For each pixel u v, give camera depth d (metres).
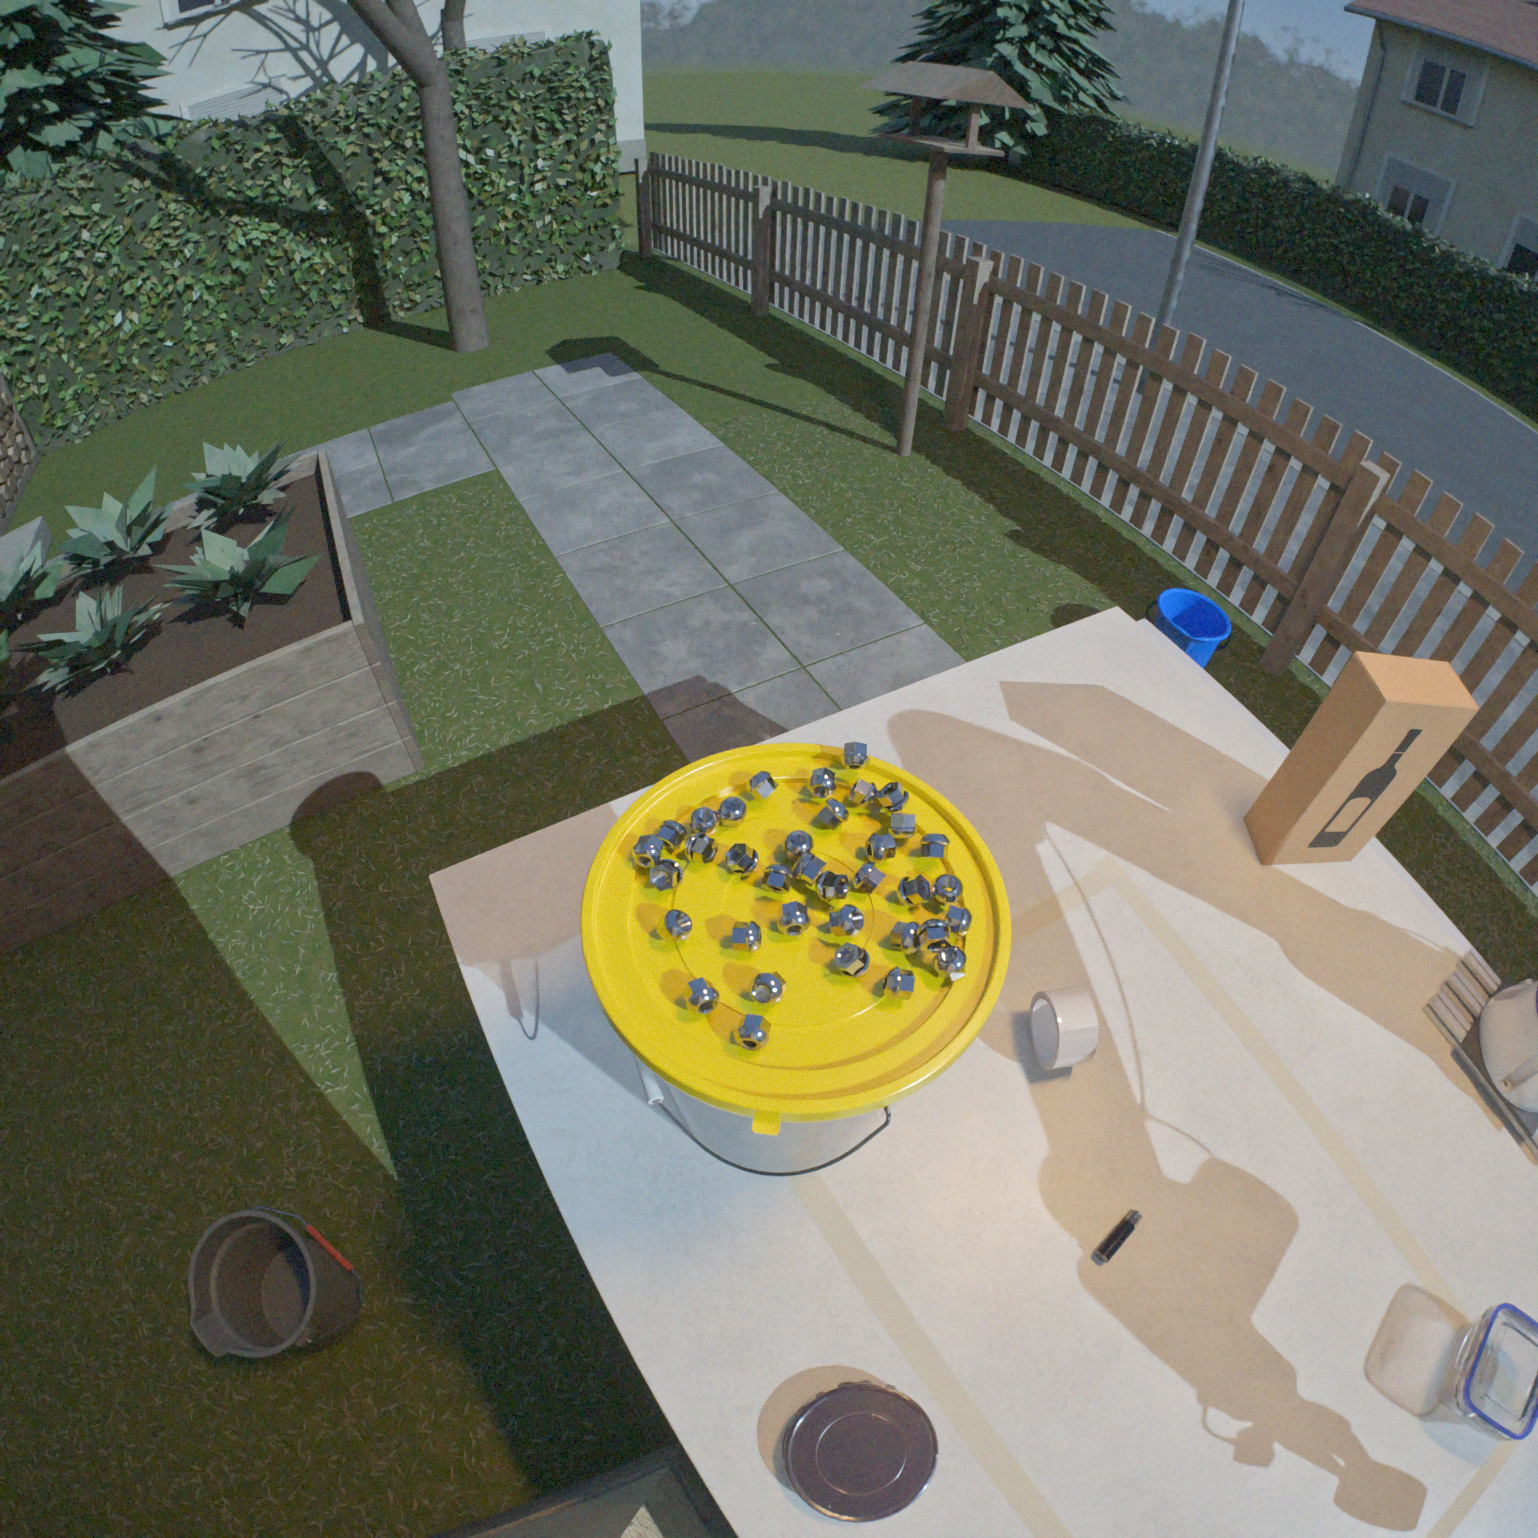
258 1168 1.516
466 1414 1.232
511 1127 1.642
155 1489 0.980
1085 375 3.009
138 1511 0.932
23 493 3.741
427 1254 1.444
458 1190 1.543
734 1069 0.521
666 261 5.804
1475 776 2.112
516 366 4.263
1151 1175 0.805
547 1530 0.774
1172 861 1.088
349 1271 1.328
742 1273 0.745
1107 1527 0.550
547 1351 1.338
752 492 3.276
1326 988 0.950
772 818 0.659
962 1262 0.752
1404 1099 0.836
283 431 3.863
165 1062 1.645
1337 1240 0.729
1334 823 1.003
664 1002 0.557
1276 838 1.045
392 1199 1.514
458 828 2.158
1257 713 2.540
